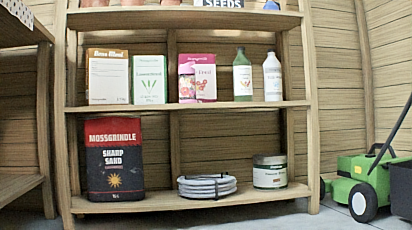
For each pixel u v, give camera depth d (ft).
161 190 5.243
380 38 5.561
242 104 4.358
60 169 3.879
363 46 5.933
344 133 5.920
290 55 5.723
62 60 3.906
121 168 4.328
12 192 3.203
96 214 4.941
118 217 4.815
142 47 5.223
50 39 4.492
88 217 4.751
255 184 4.843
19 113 4.800
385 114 5.582
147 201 4.368
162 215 4.952
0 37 3.925
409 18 4.665
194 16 4.530
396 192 3.516
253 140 5.558
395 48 5.160
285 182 4.763
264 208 5.140
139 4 4.445
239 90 4.751
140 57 4.573
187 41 5.367
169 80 5.156
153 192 4.944
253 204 5.435
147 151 5.212
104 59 4.270
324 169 5.823
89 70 4.156
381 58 5.598
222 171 5.445
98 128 4.277
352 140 5.957
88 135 4.258
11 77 4.774
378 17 5.534
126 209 4.038
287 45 5.401
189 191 4.391
